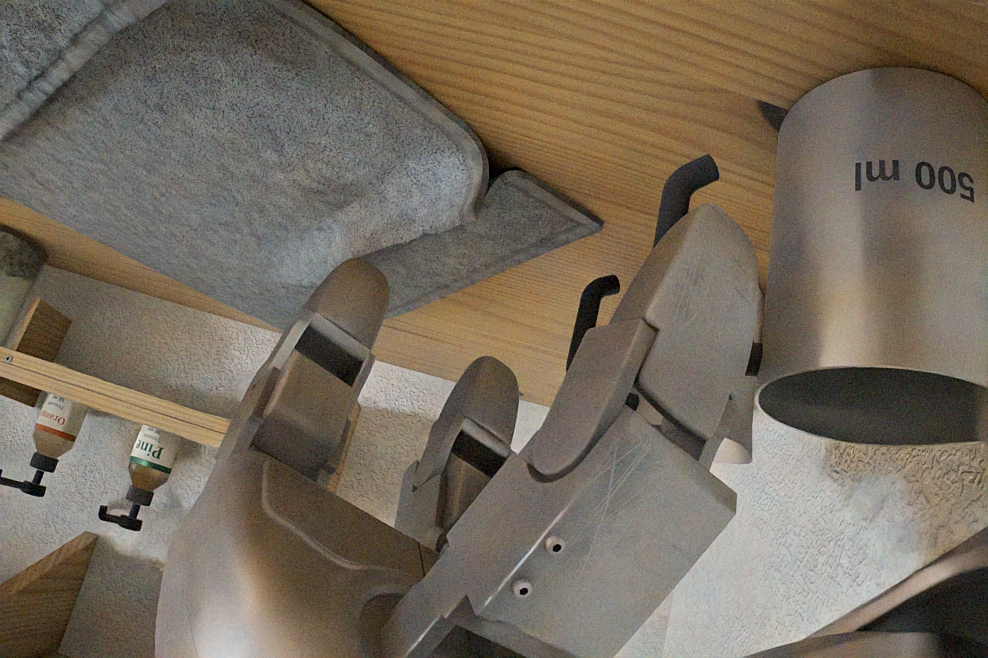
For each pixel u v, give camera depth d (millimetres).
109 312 696
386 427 694
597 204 329
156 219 474
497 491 104
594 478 88
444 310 519
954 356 160
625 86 247
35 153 413
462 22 236
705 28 211
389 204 360
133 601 603
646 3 208
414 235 336
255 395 166
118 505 631
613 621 96
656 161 285
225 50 271
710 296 109
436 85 273
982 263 172
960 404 208
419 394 710
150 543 624
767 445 555
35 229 586
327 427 162
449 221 310
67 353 675
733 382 110
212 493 125
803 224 201
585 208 335
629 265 380
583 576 92
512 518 97
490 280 446
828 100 209
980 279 170
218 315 703
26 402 632
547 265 405
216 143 349
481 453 215
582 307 350
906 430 222
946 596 59
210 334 703
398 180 344
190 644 98
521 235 370
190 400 677
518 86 262
